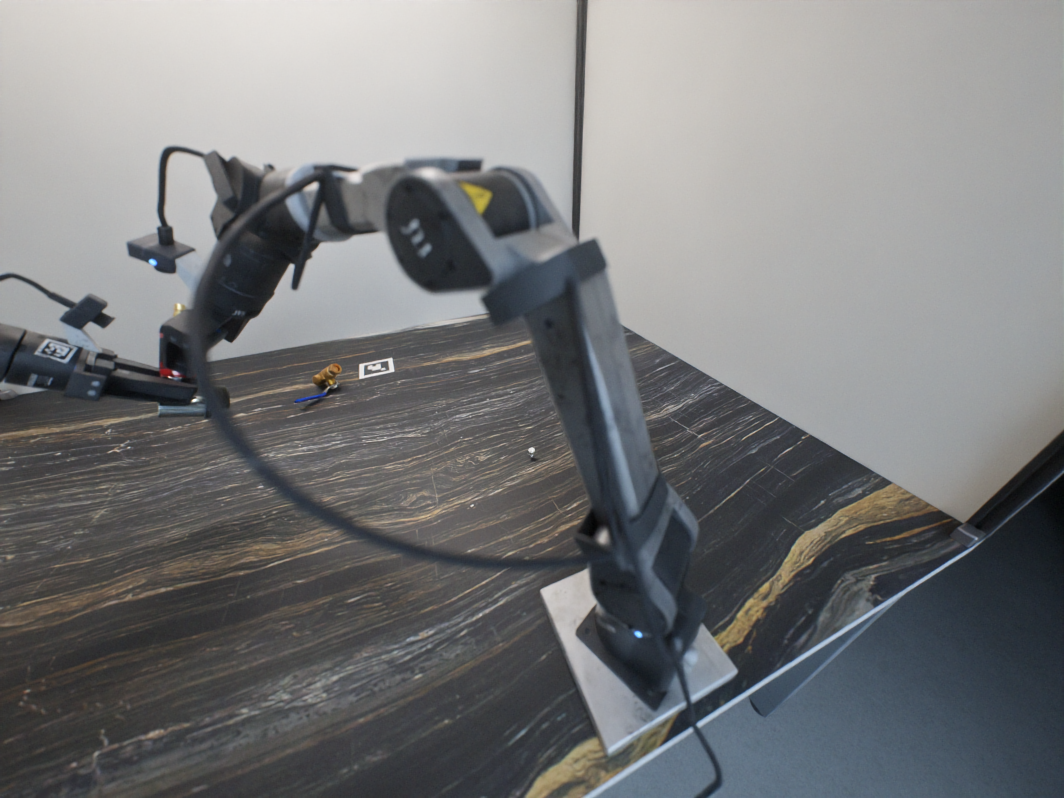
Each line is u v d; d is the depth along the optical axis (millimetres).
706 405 696
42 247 747
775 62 527
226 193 291
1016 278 373
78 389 344
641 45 744
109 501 553
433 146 907
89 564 463
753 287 642
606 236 1021
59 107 667
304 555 459
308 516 512
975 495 441
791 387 622
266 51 725
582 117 984
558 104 964
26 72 636
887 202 450
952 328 424
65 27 627
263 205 181
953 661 906
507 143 965
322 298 987
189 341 124
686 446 600
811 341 573
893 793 728
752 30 545
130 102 694
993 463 420
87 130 692
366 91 809
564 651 347
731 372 732
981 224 385
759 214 601
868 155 456
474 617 387
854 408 540
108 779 296
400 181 178
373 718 320
